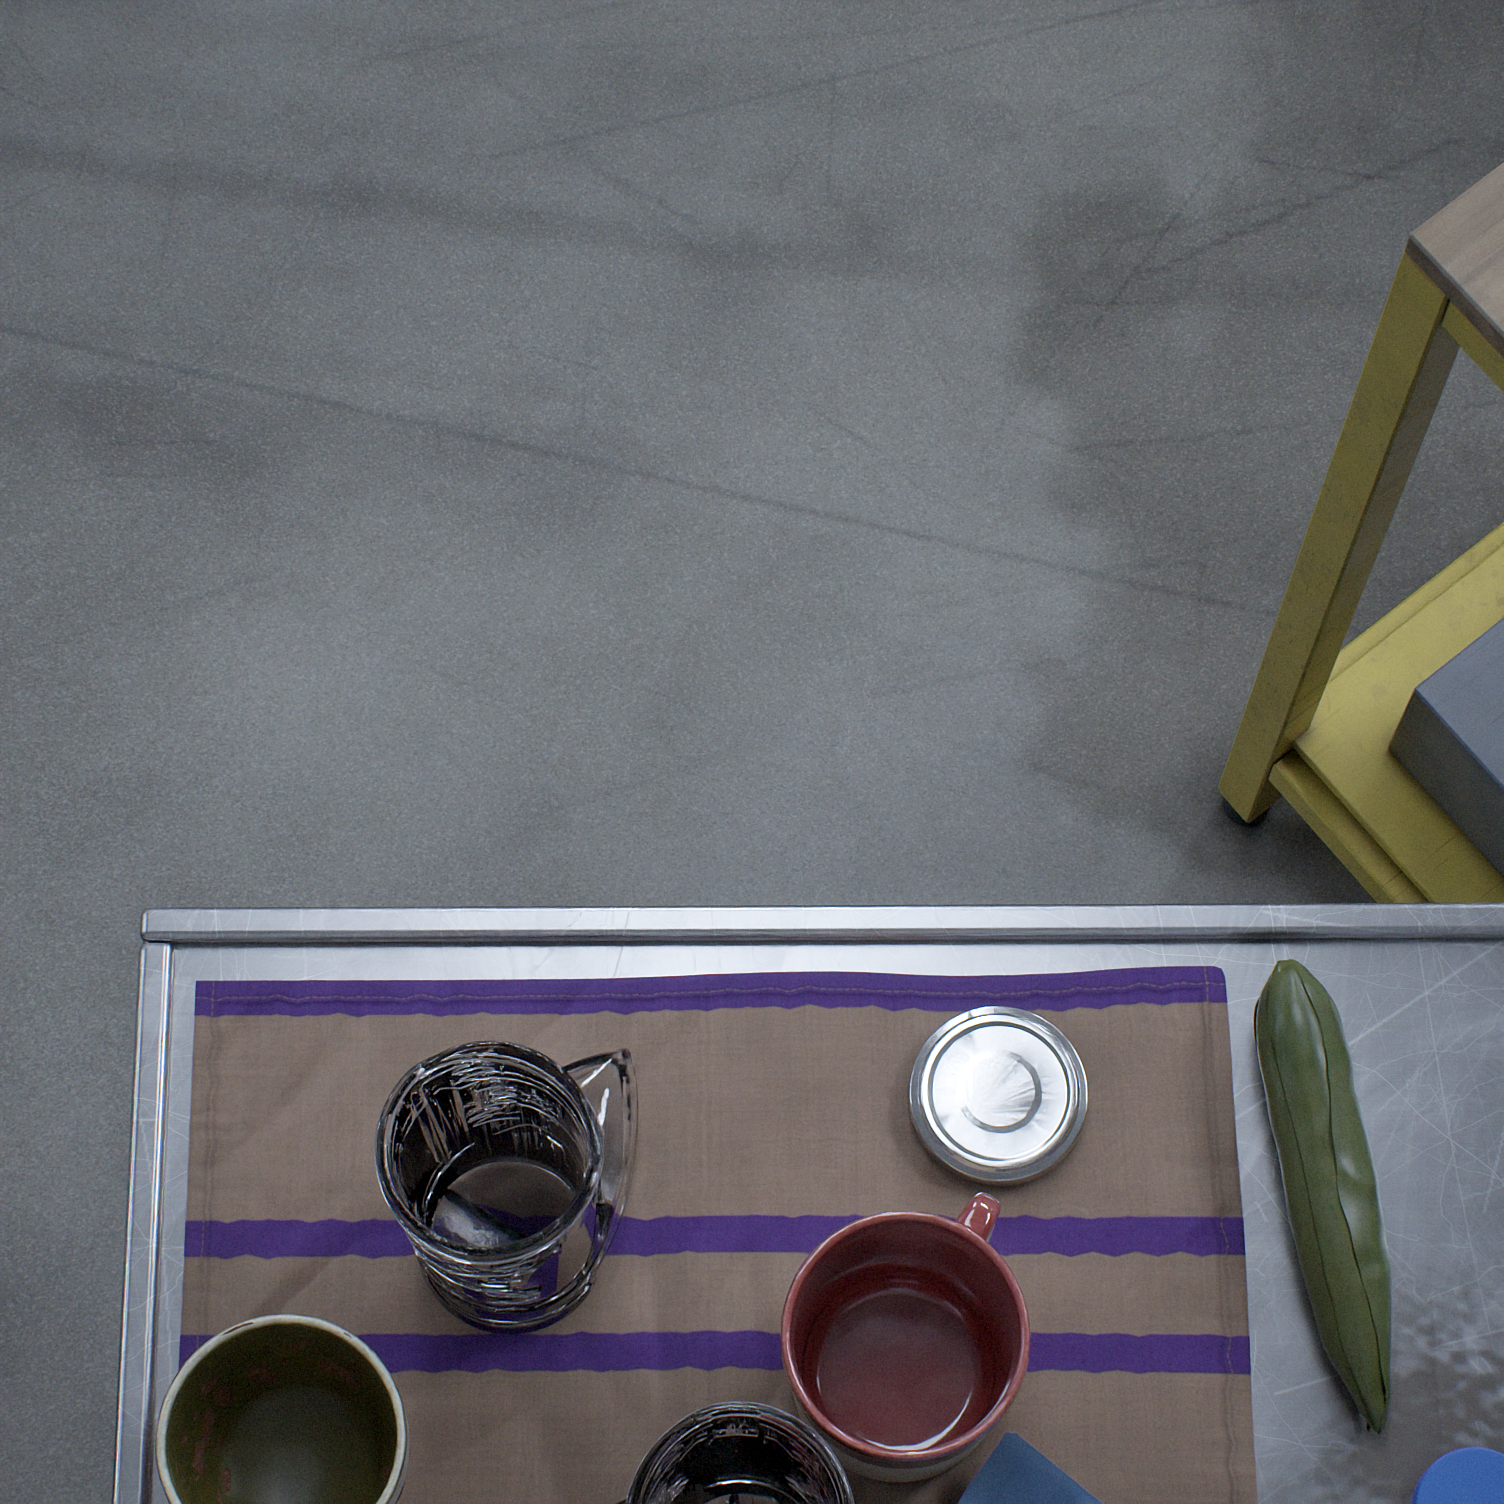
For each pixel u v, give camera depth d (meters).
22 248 2.610
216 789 2.487
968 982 1.514
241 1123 1.493
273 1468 1.440
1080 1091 1.490
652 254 2.613
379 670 2.515
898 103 2.651
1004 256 2.615
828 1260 1.407
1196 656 2.523
